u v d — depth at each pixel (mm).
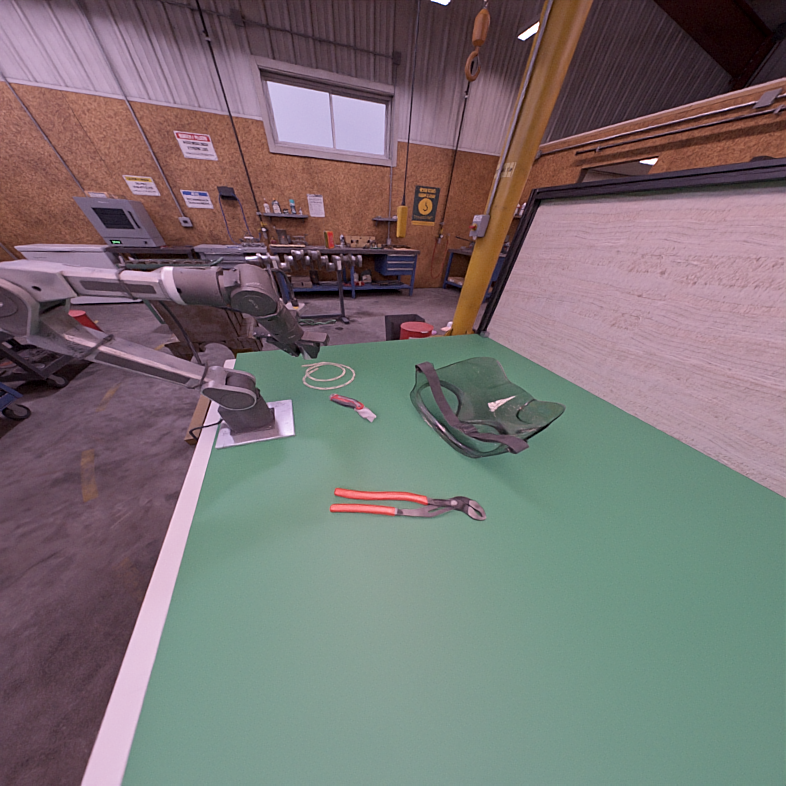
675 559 369
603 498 450
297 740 227
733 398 496
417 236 4501
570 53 1271
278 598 313
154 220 3348
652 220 542
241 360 837
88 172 2889
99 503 1106
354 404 627
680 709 251
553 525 405
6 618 785
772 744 236
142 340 2561
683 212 498
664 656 283
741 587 342
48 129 2605
